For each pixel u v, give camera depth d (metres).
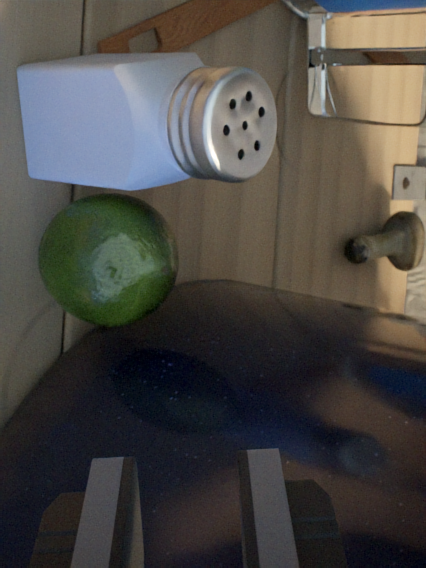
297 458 0.296
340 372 0.327
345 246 0.545
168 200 0.435
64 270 0.348
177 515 0.300
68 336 0.397
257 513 0.131
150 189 0.426
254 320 0.377
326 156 0.530
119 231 0.345
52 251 0.353
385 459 0.284
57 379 0.373
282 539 0.125
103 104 0.332
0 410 0.372
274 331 0.364
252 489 0.137
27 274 0.377
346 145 0.544
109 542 0.127
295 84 0.502
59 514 0.141
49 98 0.352
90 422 0.346
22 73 0.360
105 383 0.360
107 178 0.339
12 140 0.366
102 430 0.341
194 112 0.310
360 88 0.551
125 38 0.401
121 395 0.351
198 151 0.311
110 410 0.347
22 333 0.377
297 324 0.368
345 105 0.540
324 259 0.537
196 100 0.311
